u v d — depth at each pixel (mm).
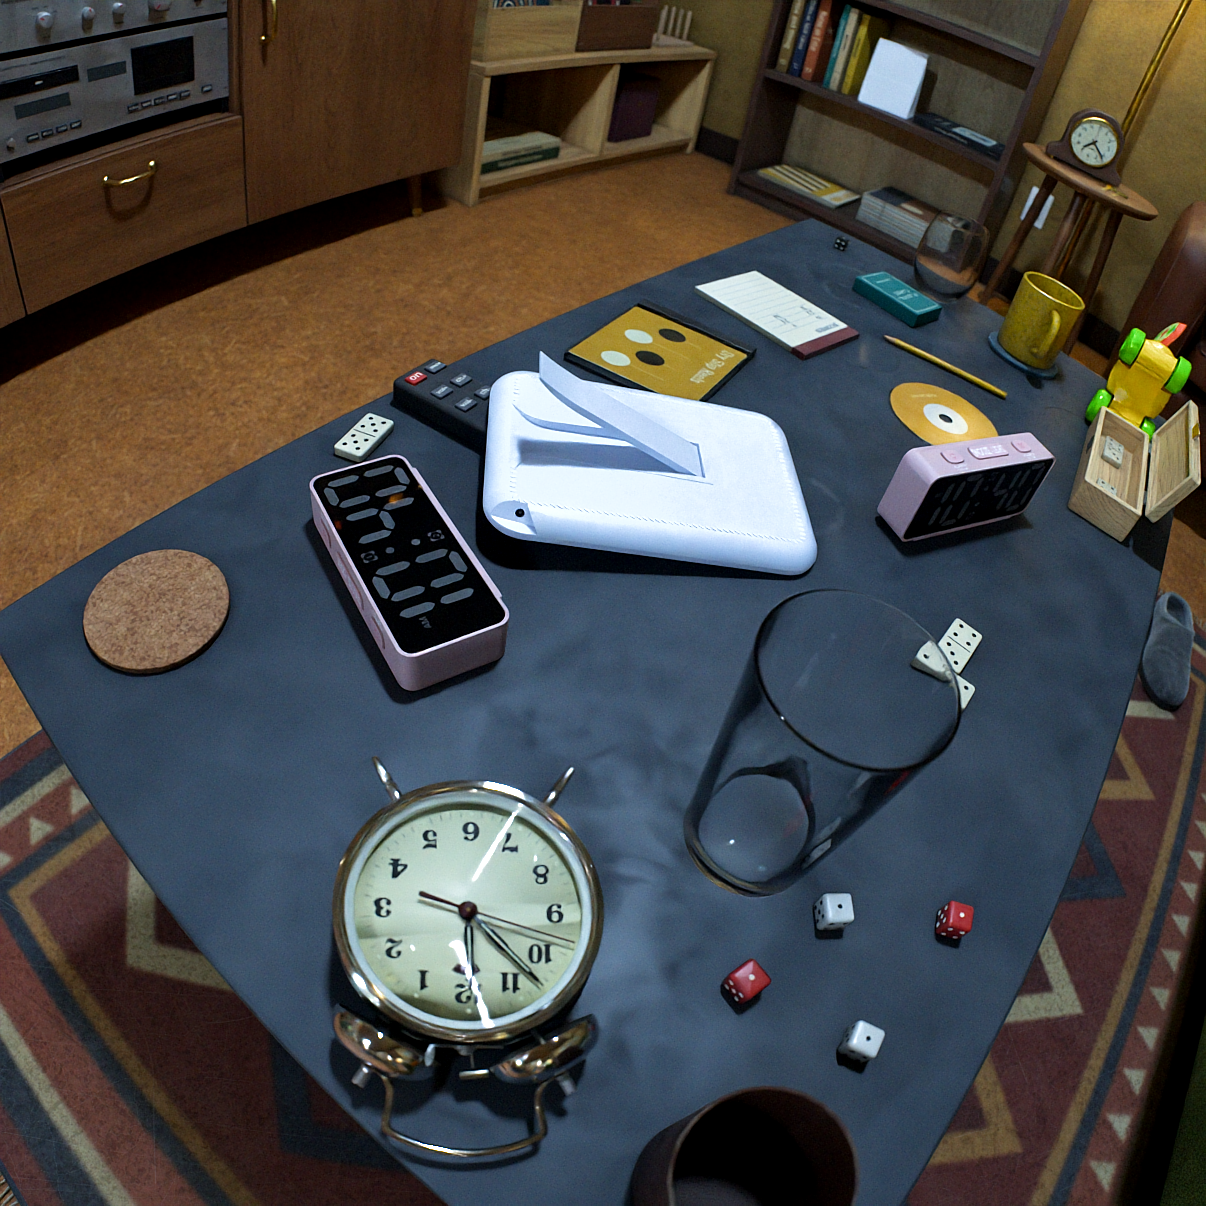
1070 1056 749
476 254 1799
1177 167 1644
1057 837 438
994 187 1806
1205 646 1272
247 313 1516
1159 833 977
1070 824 446
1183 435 668
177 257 1661
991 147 1812
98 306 1491
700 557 533
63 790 805
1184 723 1131
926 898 403
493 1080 316
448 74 1602
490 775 421
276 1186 581
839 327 813
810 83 1989
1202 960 841
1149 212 1406
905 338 842
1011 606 571
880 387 754
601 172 2315
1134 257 1868
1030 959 382
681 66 2405
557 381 507
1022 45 1722
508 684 462
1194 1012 790
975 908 401
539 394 575
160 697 418
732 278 850
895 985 368
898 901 401
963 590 574
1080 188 1405
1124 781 1035
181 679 428
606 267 1838
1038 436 754
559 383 507
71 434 1210
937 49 1888
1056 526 653
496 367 674
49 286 1192
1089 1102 710
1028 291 804
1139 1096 715
